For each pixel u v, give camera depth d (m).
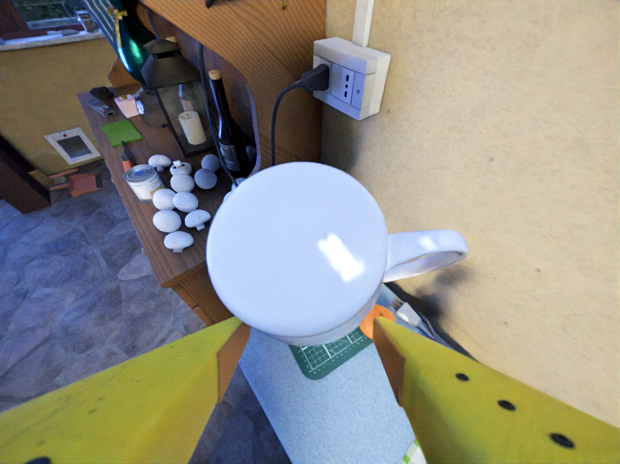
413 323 0.492
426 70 0.322
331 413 0.410
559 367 0.375
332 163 0.583
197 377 0.067
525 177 0.292
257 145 0.480
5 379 1.174
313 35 0.404
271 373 0.447
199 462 0.999
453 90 0.308
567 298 0.319
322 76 0.385
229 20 0.322
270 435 1.056
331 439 0.389
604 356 0.318
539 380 0.416
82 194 2.004
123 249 1.662
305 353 0.466
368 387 0.435
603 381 0.334
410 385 0.075
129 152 0.815
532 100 0.255
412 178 0.421
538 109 0.255
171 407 0.055
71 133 2.065
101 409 0.051
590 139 0.236
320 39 0.415
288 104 0.455
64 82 1.872
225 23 0.322
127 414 0.050
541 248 0.315
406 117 0.376
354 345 0.476
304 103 0.475
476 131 0.310
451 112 0.323
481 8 0.252
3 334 1.305
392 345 0.089
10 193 1.732
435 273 0.488
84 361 1.227
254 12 0.334
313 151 0.574
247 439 1.047
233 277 0.079
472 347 0.508
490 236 0.361
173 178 0.661
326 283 0.075
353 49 0.358
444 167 0.367
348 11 0.368
